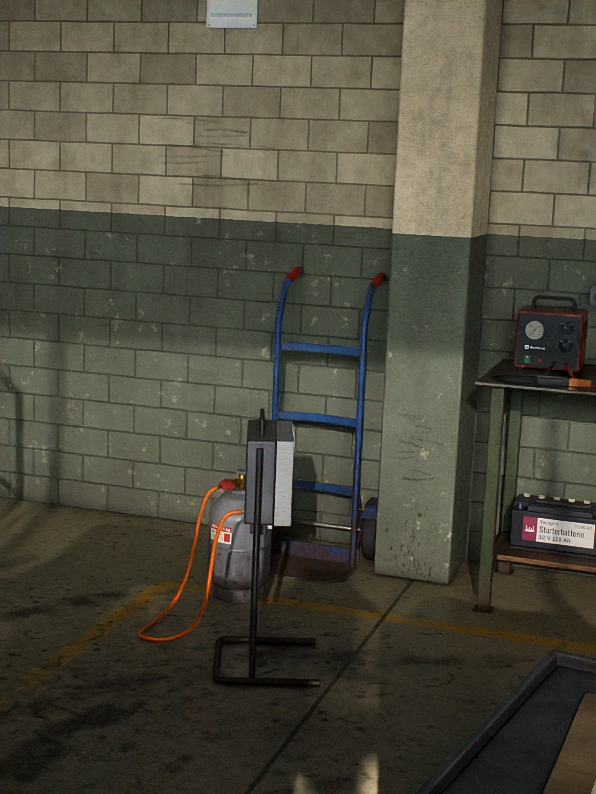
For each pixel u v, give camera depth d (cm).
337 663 404.9
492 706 377.2
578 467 497.0
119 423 557.9
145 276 542.6
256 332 530.6
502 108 484.2
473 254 468.9
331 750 344.7
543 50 476.1
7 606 443.4
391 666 404.3
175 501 555.3
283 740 349.4
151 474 556.9
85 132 540.7
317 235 515.5
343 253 513.3
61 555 502.0
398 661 408.6
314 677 393.1
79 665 394.8
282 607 453.7
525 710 141.0
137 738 347.0
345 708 371.6
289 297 523.6
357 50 498.3
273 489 376.6
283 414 503.6
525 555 463.5
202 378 541.8
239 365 535.5
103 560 497.9
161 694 376.0
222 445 543.9
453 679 396.0
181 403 546.8
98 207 544.4
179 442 550.1
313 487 507.1
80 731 349.8
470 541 515.8
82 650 406.9
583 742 132.9
